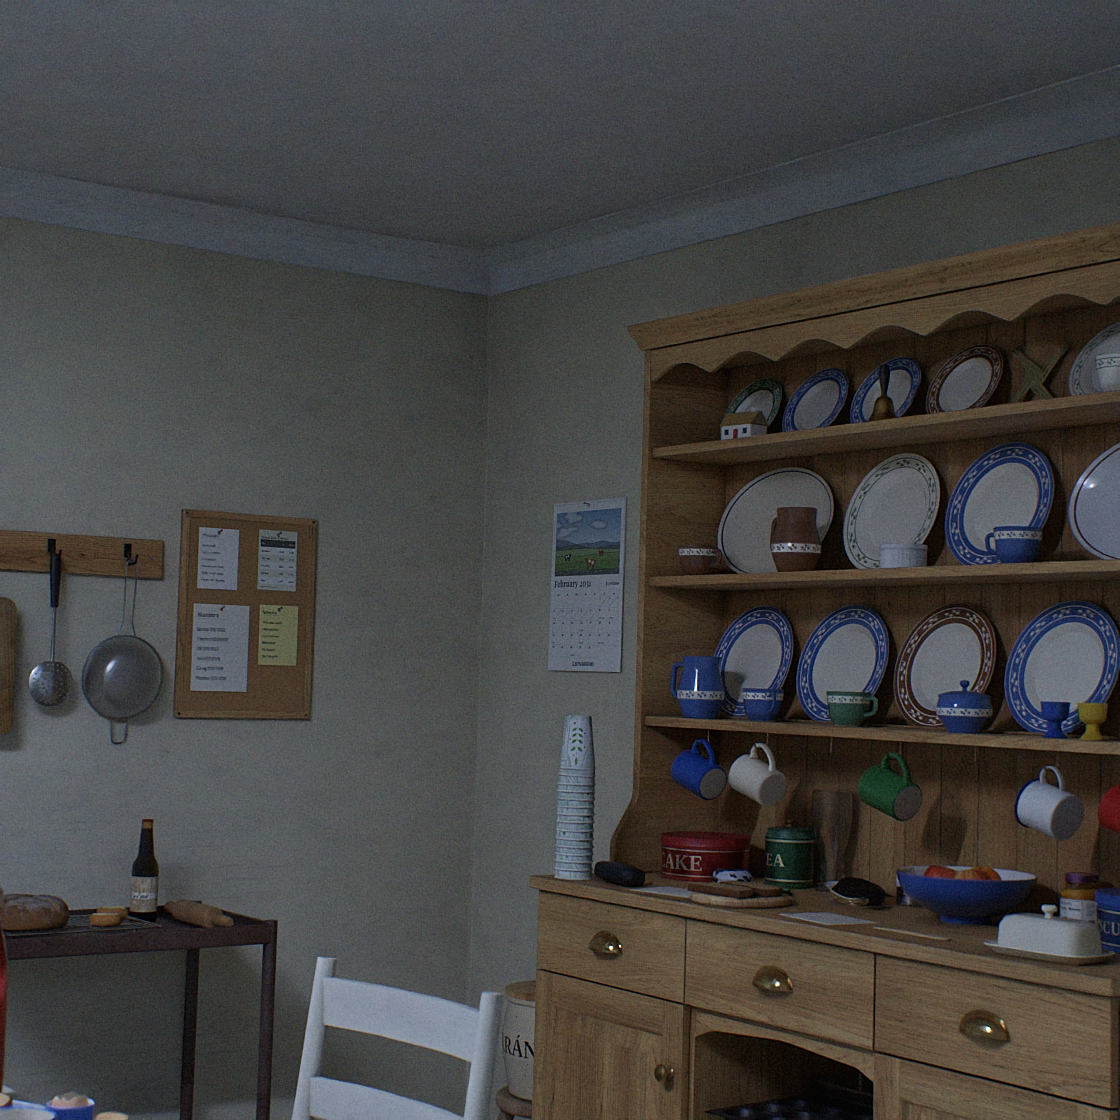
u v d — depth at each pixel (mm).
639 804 4246
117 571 4655
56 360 4607
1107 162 3631
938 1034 3182
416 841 5125
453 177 4426
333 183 4515
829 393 4135
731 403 4373
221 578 4813
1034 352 3701
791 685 4195
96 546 4627
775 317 3949
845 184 4177
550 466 5036
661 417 4313
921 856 3861
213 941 4271
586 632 4853
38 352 4582
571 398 4977
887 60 3513
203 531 4790
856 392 4085
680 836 4118
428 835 5147
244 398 4880
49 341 4598
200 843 4778
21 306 4563
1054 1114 2984
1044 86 3638
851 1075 3905
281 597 4909
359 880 5025
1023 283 3442
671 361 4238
